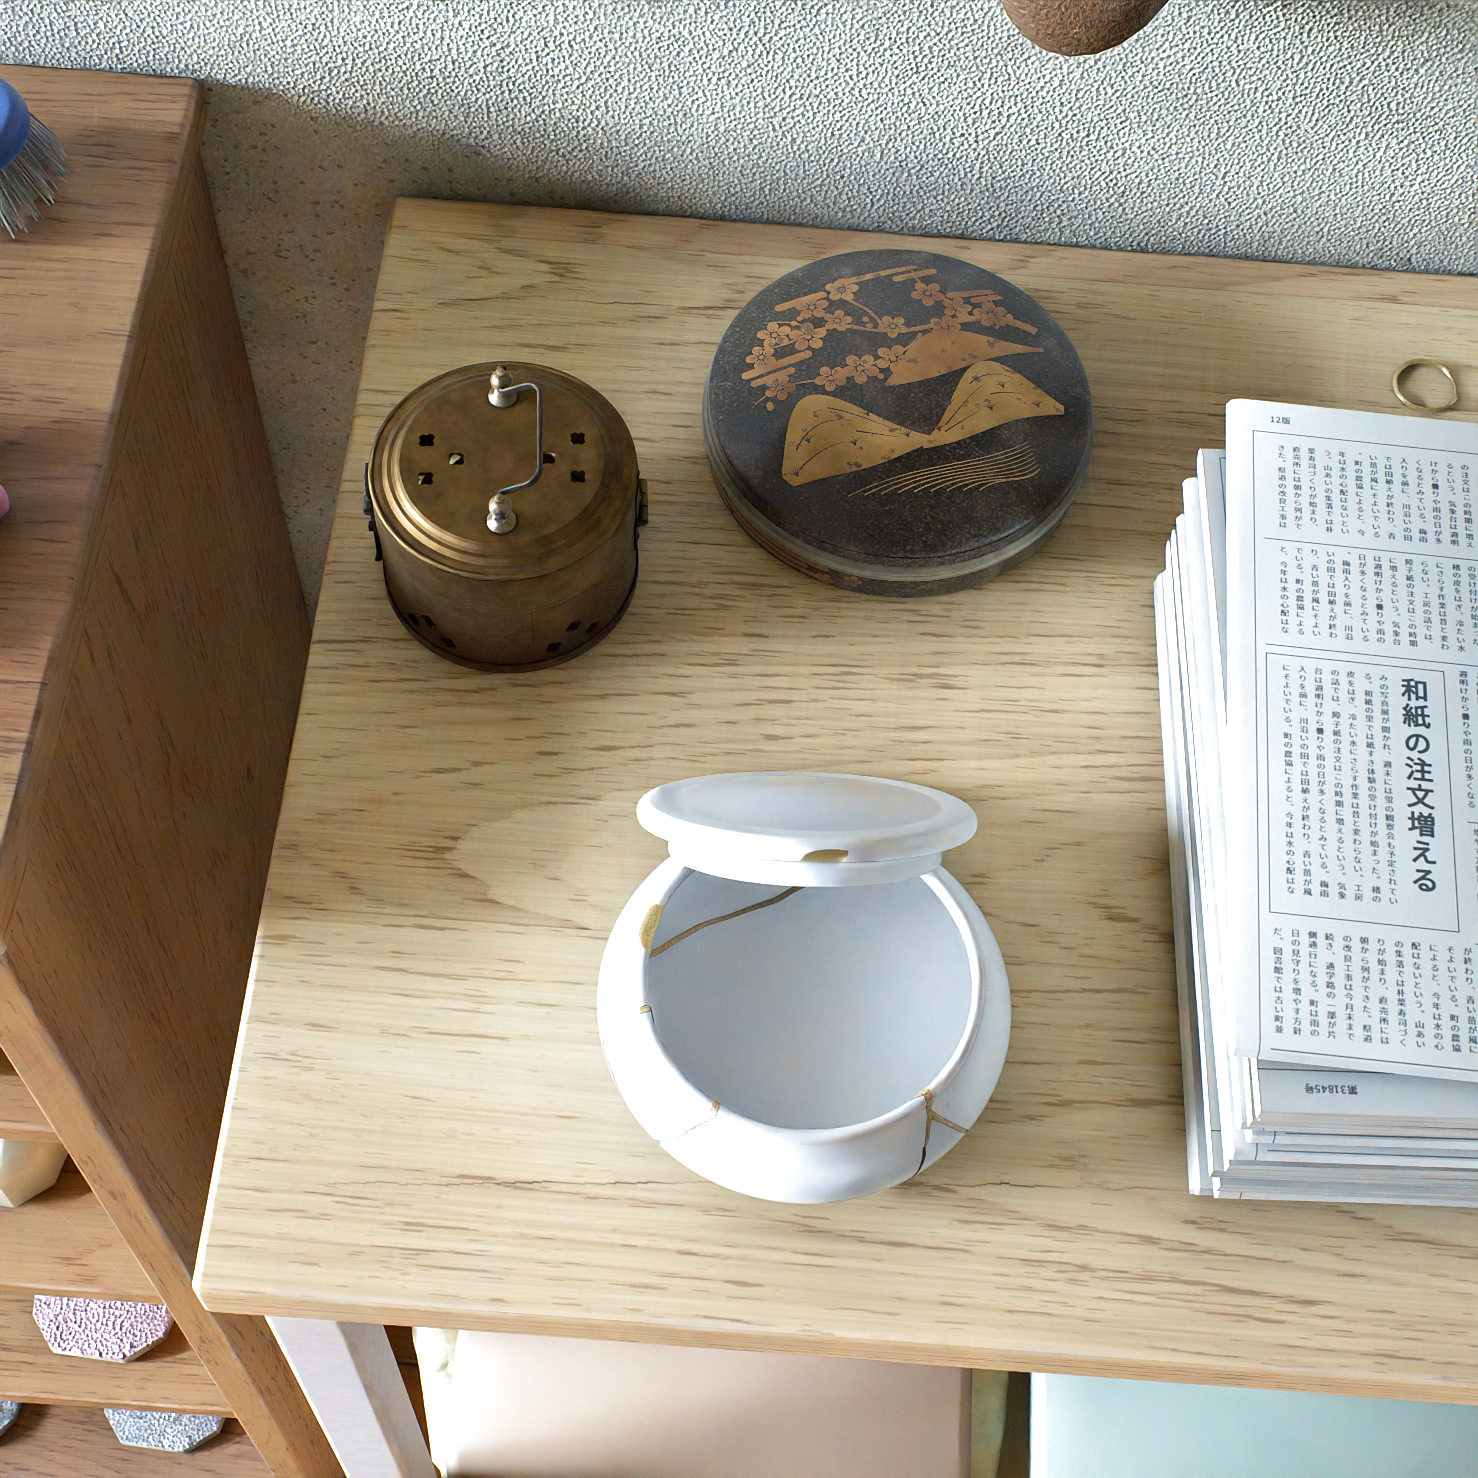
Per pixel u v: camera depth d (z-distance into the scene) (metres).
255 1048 0.659
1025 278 0.810
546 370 0.716
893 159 0.792
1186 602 0.690
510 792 0.703
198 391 0.828
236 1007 0.971
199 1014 0.903
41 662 0.661
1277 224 0.808
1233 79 0.751
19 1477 1.324
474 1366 0.998
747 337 0.758
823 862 0.614
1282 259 0.823
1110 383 0.789
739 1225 0.639
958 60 0.751
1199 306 0.807
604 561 0.696
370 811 0.698
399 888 0.686
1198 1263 0.639
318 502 0.991
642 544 0.749
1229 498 0.657
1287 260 0.823
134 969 0.799
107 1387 1.152
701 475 0.764
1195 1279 0.637
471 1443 0.982
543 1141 0.649
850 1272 0.634
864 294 0.765
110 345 0.718
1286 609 0.637
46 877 0.689
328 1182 0.641
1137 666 0.734
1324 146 0.774
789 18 0.741
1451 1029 0.577
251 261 0.859
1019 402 0.745
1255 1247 0.642
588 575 0.694
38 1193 0.990
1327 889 0.595
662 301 0.799
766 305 0.765
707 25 0.745
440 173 0.812
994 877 0.695
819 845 0.613
